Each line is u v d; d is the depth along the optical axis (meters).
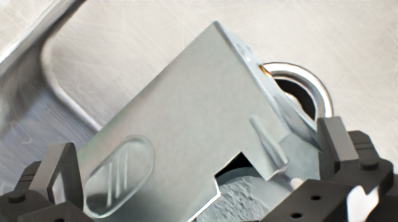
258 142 0.221
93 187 0.257
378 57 0.647
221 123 0.232
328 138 0.221
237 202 0.264
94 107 0.731
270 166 0.216
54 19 0.633
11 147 0.656
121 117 0.259
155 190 0.239
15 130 0.668
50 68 0.722
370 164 0.195
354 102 0.670
